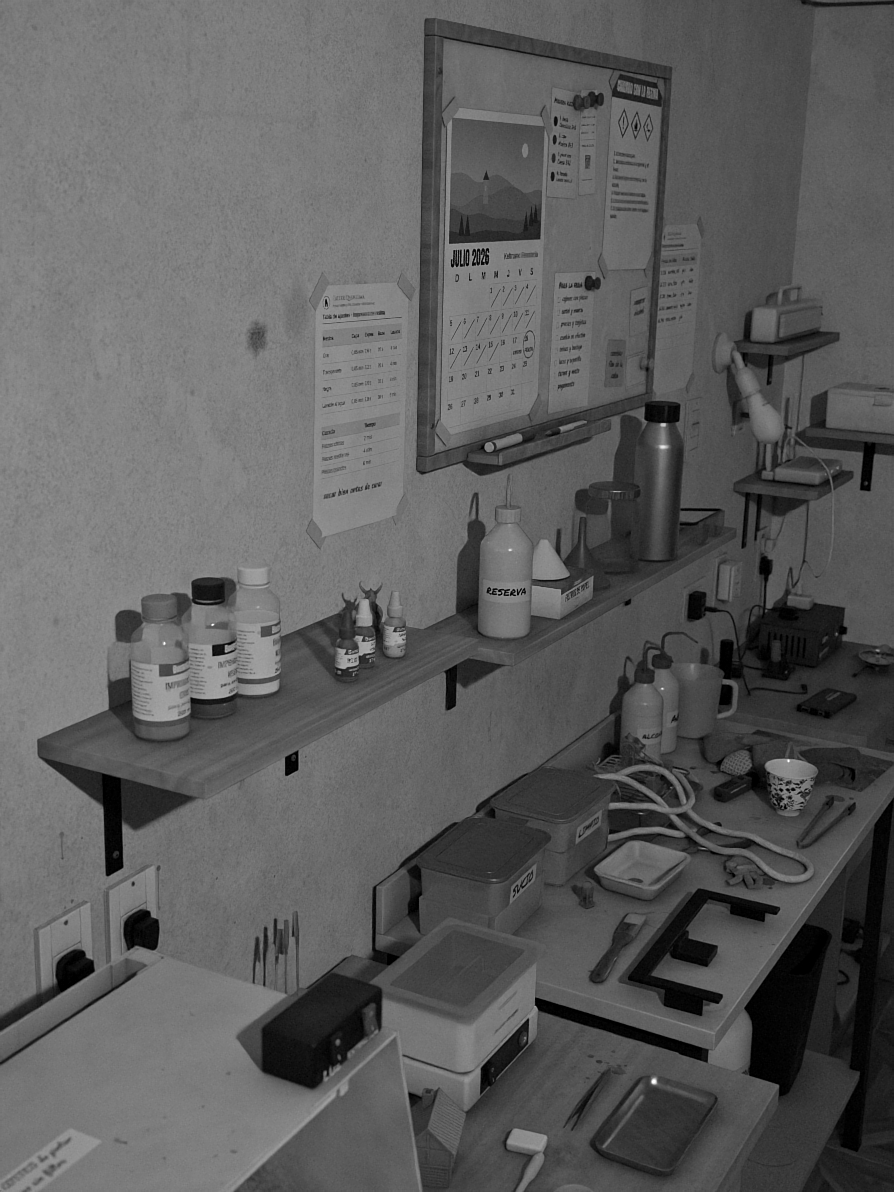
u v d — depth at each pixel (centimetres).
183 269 153.6
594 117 230.9
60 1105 112.0
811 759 266.4
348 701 157.2
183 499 159.0
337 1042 115.4
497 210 207.9
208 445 161.3
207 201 155.3
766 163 309.4
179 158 150.6
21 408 136.7
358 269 181.9
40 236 135.7
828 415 324.3
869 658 326.2
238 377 164.2
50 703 145.7
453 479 211.0
